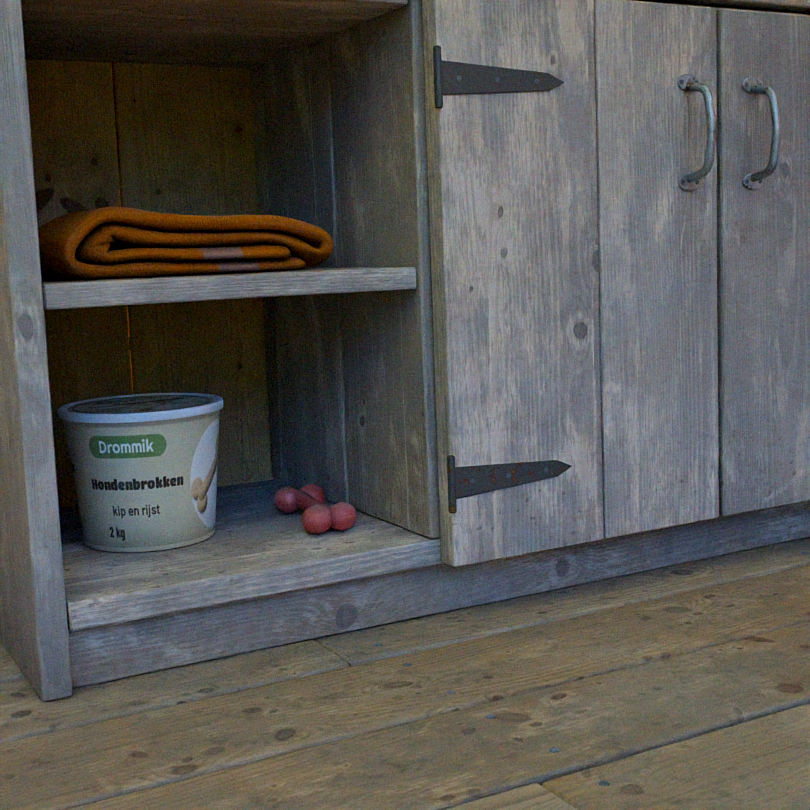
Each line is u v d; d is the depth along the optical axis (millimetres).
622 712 1004
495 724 989
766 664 1104
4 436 1115
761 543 1510
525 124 1224
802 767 888
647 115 1298
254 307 1593
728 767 893
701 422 1376
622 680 1077
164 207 1522
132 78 1488
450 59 1175
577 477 1296
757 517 1502
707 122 1293
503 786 877
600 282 1291
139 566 1193
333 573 1200
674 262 1335
